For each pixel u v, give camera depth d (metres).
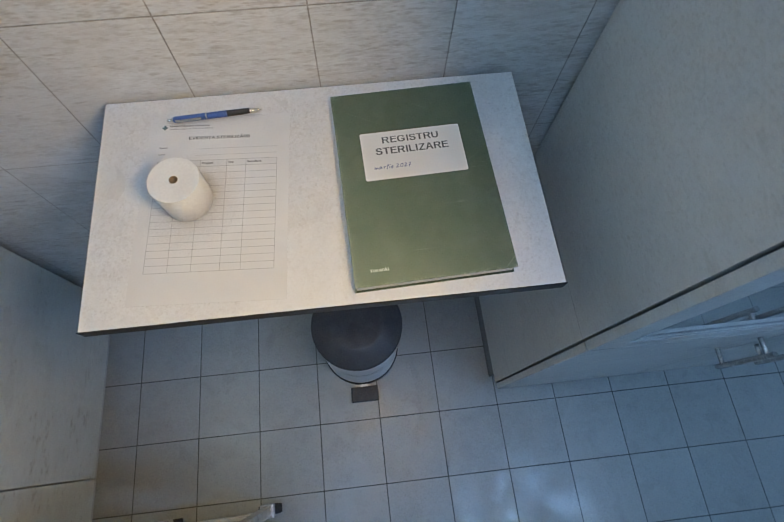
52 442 1.221
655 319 0.642
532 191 0.676
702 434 1.560
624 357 1.024
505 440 1.548
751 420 1.577
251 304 0.612
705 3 0.498
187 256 0.635
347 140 0.678
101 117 0.764
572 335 0.902
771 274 0.458
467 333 1.674
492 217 0.636
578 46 0.733
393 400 1.590
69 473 1.275
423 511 1.472
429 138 0.680
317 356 1.640
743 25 0.454
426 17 0.650
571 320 0.900
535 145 0.982
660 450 1.541
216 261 0.633
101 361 1.479
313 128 0.711
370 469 1.513
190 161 0.623
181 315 0.606
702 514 1.475
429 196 0.646
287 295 0.617
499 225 0.632
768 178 0.444
